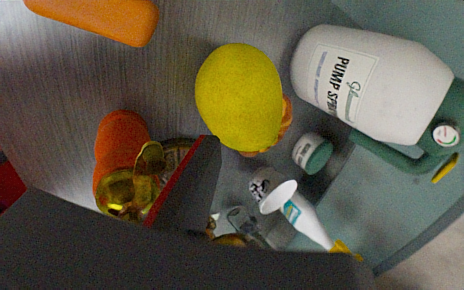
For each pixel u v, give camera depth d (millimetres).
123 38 98
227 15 166
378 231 336
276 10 188
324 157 371
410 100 125
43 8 62
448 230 207
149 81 166
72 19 74
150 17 97
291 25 210
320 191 463
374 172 343
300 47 219
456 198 198
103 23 85
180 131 219
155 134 203
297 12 202
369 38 154
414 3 205
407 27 230
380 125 159
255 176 336
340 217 430
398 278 285
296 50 224
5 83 91
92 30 86
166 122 202
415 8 207
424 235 245
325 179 446
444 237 212
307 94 242
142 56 149
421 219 253
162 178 212
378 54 142
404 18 229
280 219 627
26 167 132
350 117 194
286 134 345
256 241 152
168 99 188
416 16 210
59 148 146
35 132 125
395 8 236
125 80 153
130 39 100
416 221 262
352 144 368
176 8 139
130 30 95
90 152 169
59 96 125
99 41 122
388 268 307
